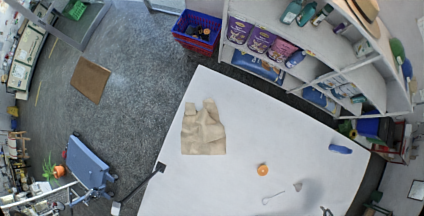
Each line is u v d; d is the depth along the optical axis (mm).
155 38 1664
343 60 716
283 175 771
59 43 1714
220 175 776
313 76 1090
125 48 1652
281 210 735
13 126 1270
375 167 1389
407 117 636
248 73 1605
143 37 1669
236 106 826
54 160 1419
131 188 1425
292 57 961
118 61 1630
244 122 815
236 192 761
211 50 1360
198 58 1626
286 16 670
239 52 1408
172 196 755
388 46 338
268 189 760
